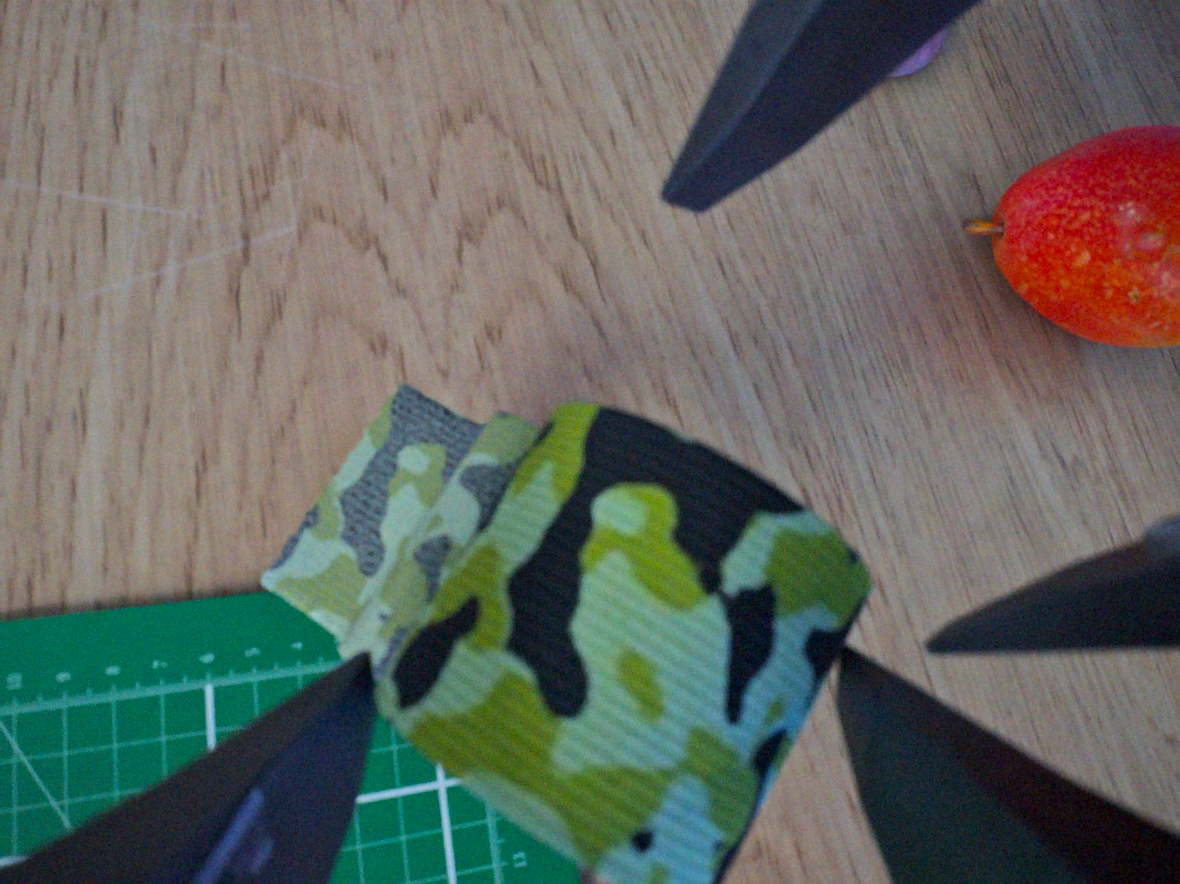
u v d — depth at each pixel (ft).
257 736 0.314
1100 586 0.260
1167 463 0.958
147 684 0.608
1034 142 1.062
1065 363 0.960
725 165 0.363
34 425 0.650
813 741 0.743
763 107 0.337
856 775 0.365
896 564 0.819
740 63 0.330
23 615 0.609
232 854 0.269
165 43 0.779
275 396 0.708
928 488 0.856
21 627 0.597
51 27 0.753
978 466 0.882
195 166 0.750
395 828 0.624
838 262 0.914
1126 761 0.823
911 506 0.844
